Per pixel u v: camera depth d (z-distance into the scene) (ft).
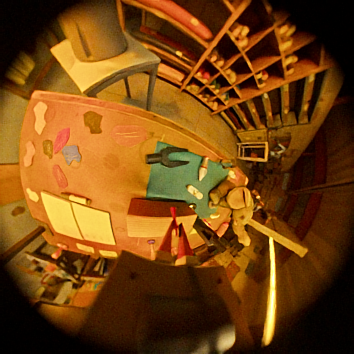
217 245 0.469
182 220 0.612
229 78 1.341
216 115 4.363
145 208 0.585
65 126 0.232
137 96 2.338
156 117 0.623
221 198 0.954
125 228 0.694
